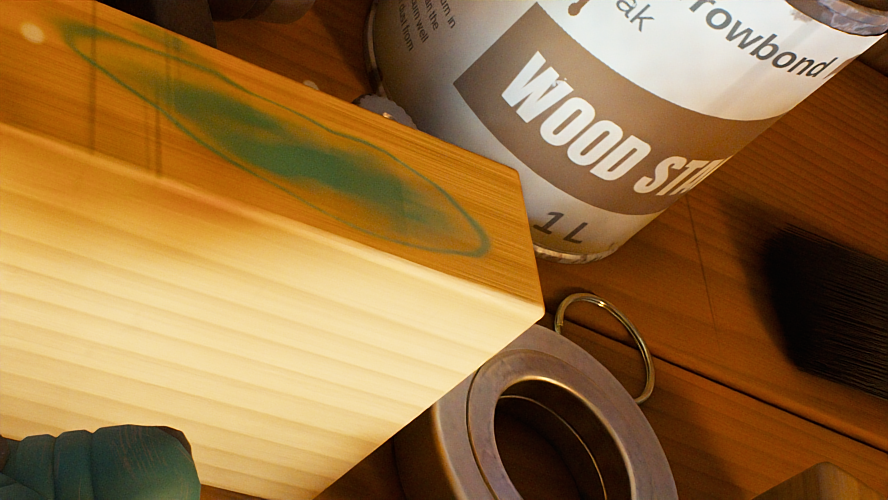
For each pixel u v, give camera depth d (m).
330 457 0.365
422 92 0.474
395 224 0.315
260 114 0.307
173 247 0.297
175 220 0.291
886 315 0.574
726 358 0.528
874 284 0.583
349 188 0.311
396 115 0.414
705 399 0.508
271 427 0.351
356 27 0.501
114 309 0.310
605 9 0.433
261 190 0.296
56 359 0.321
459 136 0.470
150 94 0.292
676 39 0.431
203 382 0.334
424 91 0.473
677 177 0.474
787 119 0.646
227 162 0.295
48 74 0.279
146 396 0.336
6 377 0.324
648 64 0.437
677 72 0.437
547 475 0.443
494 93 0.459
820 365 0.547
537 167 0.466
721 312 0.541
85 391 0.332
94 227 0.290
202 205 0.288
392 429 0.358
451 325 0.328
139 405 0.338
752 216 0.588
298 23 0.484
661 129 0.452
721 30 0.426
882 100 0.712
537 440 0.449
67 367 0.324
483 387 0.416
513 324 0.330
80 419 0.340
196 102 0.297
